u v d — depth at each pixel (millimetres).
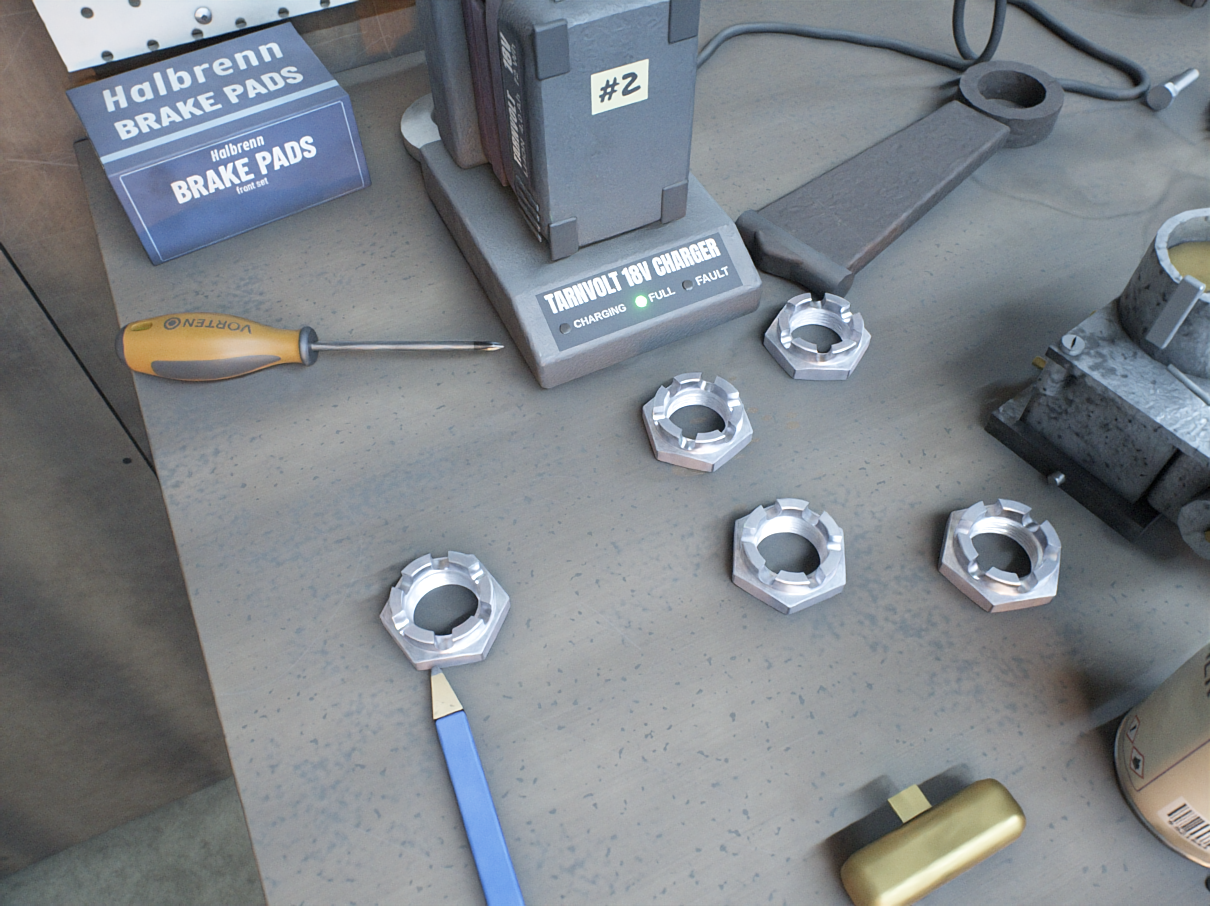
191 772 1240
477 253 479
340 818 350
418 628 374
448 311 502
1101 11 668
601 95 398
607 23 374
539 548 416
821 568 388
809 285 498
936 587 403
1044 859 339
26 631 903
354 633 393
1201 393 357
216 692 379
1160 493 397
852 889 321
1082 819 346
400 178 568
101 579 897
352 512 428
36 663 944
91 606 918
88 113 508
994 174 564
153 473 828
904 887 315
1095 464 417
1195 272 384
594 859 340
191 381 475
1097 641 387
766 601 397
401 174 570
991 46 601
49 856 1236
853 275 493
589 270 461
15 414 722
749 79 624
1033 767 358
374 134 593
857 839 343
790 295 506
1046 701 373
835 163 571
